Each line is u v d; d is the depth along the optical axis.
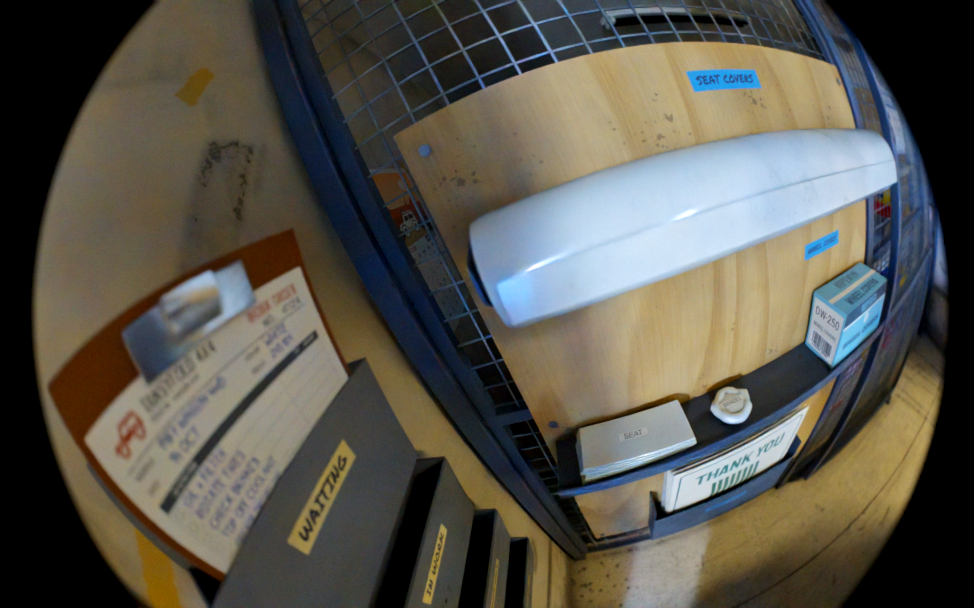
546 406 0.456
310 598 0.104
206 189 0.180
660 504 0.631
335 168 0.322
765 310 0.324
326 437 0.195
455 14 0.665
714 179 0.163
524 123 0.269
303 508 0.145
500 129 0.275
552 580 0.706
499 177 0.302
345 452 0.212
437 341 0.445
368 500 0.223
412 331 0.428
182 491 0.061
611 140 0.264
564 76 0.235
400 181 0.685
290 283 0.184
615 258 0.199
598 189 0.199
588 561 0.958
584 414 0.458
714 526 0.770
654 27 0.944
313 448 0.177
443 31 0.767
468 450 0.574
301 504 0.145
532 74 0.238
